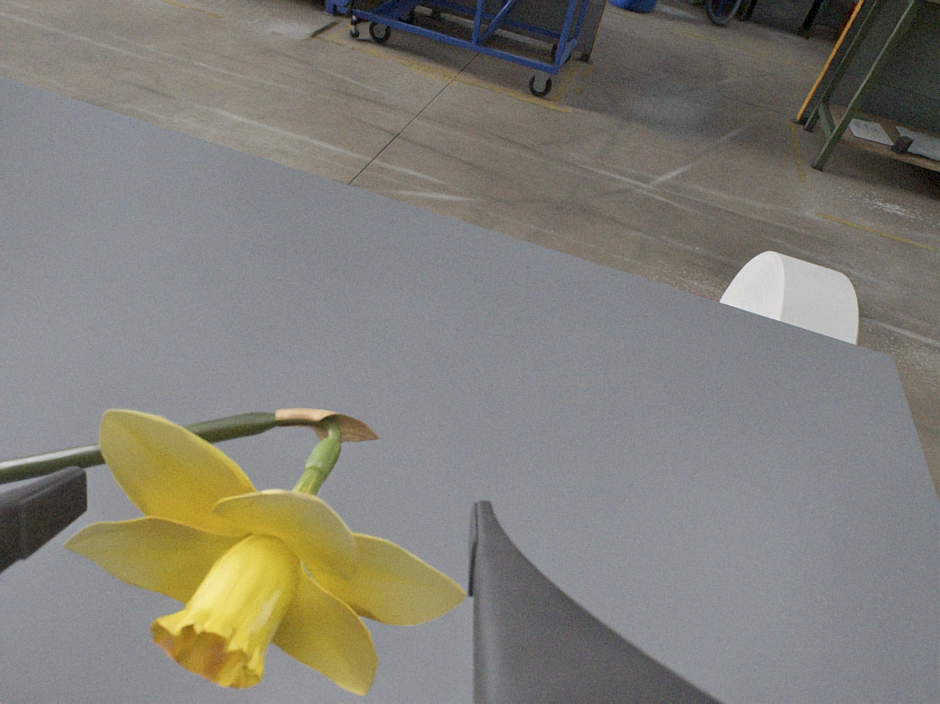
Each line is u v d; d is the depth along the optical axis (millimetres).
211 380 526
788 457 576
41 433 464
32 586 388
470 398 561
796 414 619
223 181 739
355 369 562
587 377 606
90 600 388
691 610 451
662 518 504
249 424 179
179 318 570
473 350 606
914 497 567
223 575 134
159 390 510
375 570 142
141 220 661
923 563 516
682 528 500
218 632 121
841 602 477
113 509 432
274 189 745
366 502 469
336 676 162
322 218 720
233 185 736
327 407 526
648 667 91
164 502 146
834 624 463
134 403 497
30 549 133
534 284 699
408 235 725
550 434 547
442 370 580
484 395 566
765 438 588
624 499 511
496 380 582
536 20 3810
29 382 494
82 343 531
